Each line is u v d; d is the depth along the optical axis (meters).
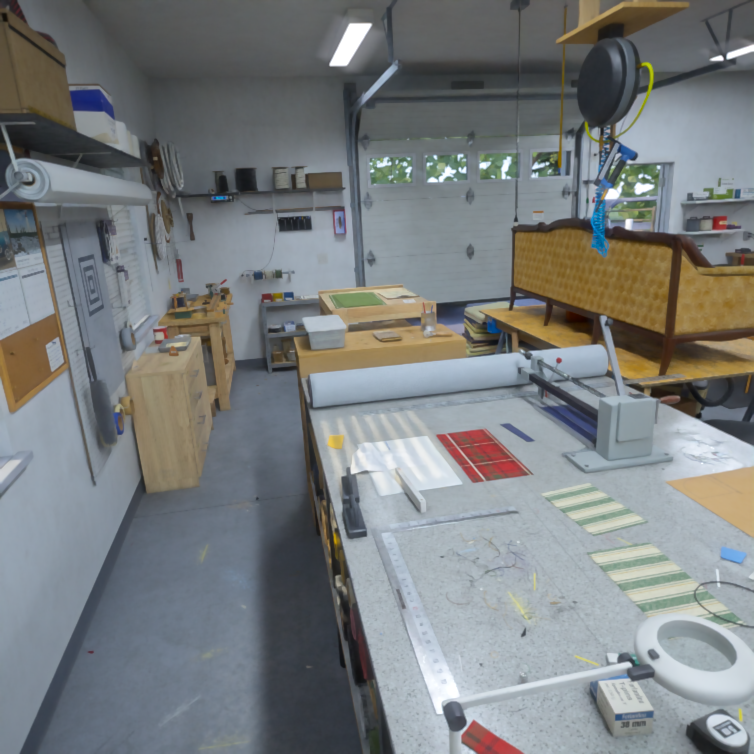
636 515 1.541
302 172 5.965
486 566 1.362
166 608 2.638
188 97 5.741
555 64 5.944
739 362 3.388
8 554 1.907
